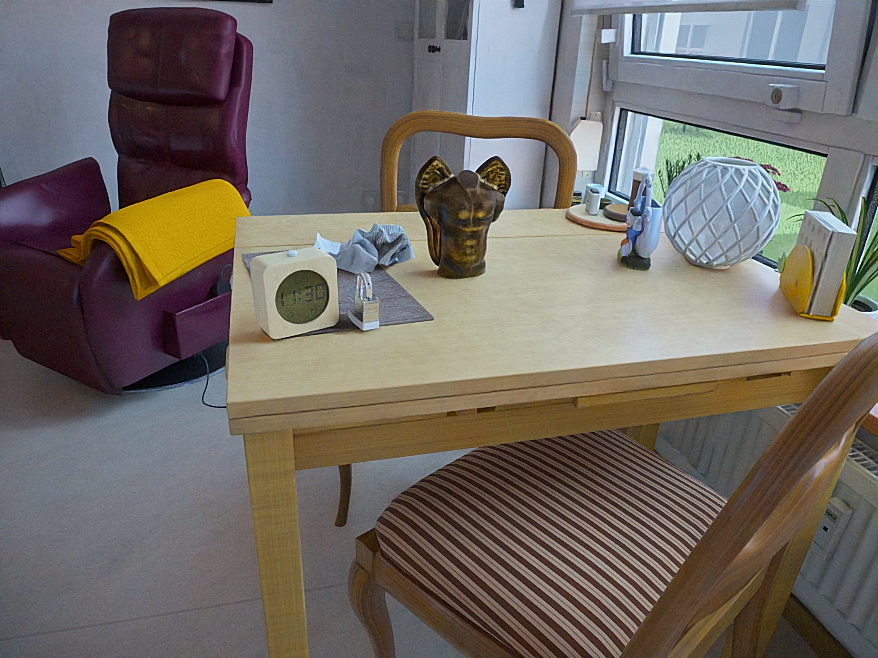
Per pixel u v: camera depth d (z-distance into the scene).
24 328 1.861
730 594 0.560
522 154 2.219
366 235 0.973
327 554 1.412
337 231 1.151
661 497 0.881
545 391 0.711
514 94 2.119
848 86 1.177
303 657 0.797
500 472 0.923
